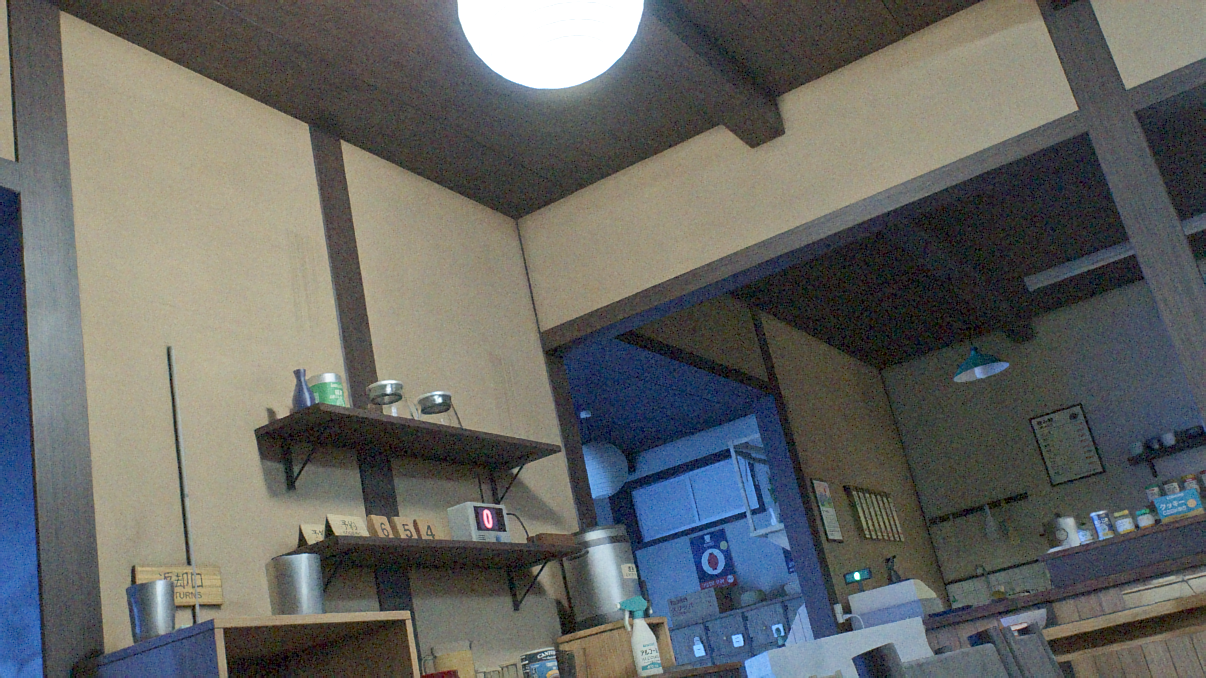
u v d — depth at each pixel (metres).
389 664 2.298
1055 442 7.215
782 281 5.753
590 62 2.496
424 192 3.620
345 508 2.808
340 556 2.568
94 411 2.280
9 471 2.150
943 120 3.363
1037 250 6.151
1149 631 3.194
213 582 2.372
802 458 5.863
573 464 3.827
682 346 5.005
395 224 3.419
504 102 3.332
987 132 3.291
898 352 7.534
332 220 3.152
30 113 2.390
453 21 2.914
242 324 2.721
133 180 2.580
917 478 7.617
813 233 3.499
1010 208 5.465
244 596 2.445
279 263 2.910
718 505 8.335
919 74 3.425
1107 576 4.898
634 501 8.710
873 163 3.448
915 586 5.432
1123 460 7.014
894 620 5.418
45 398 2.188
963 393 7.565
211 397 2.558
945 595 7.340
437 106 3.275
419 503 3.063
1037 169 5.084
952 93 3.364
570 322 3.884
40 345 2.219
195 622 2.308
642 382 6.913
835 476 6.230
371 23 2.854
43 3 2.524
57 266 2.316
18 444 2.151
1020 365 7.416
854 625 5.509
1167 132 5.003
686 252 3.714
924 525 7.489
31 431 2.142
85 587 2.124
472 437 3.033
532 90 3.303
